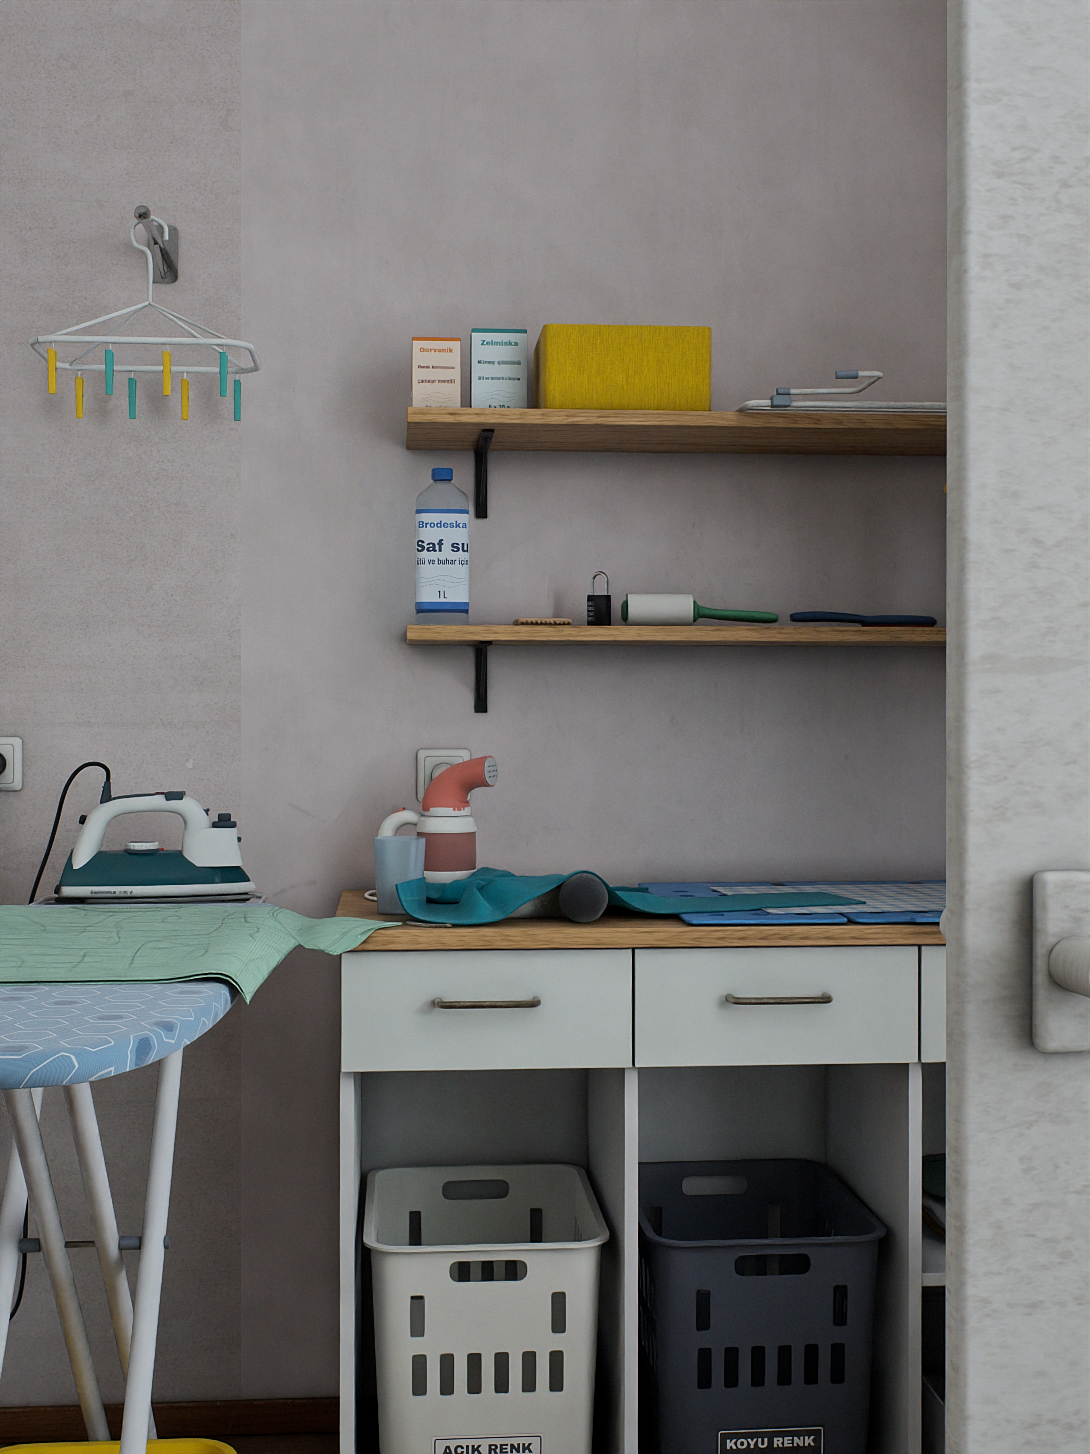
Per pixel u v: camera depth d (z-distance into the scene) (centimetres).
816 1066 279.7
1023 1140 67.4
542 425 252.5
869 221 282.2
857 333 282.1
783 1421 236.1
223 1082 274.3
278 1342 275.2
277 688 274.8
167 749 273.5
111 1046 145.5
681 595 267.9
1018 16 67.3
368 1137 273.9
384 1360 232.9
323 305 275.2
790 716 281.5
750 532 280.8
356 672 275.8
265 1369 275.0
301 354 274.9
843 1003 230.9
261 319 274.4
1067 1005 66.6
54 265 271.8
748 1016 229.9
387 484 276.1
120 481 272.7
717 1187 278.4
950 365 68.0
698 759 280.3
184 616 273.6
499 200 277.4
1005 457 67.3
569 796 278.6
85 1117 184.6
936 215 283.1
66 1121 272.4
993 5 67.1
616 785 279.2
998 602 67.2
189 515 273.6
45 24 271.6
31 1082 140.5
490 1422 233.3
